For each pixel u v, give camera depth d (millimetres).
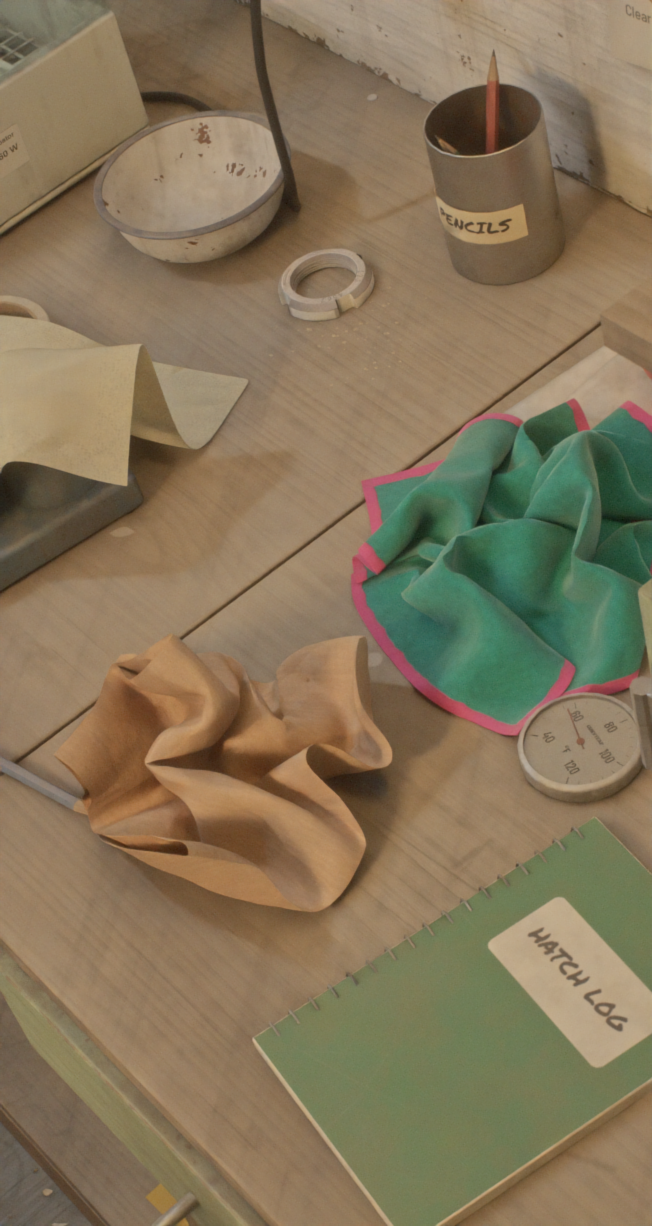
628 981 1076
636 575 1241
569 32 1394
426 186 1518
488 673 1210
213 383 1429
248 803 1153
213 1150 1073
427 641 1252
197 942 1153
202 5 1717
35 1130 1834
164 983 1141
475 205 1391
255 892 1139
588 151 1458
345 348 1428
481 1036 1073
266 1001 1122
